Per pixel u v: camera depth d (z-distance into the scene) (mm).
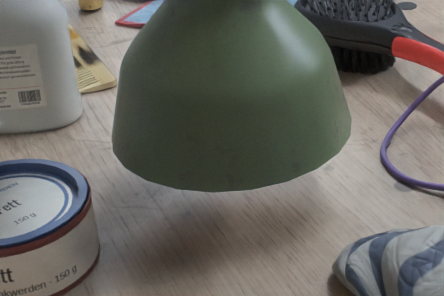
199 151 554
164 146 561
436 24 854
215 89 547
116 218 623
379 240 531
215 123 549
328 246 587
